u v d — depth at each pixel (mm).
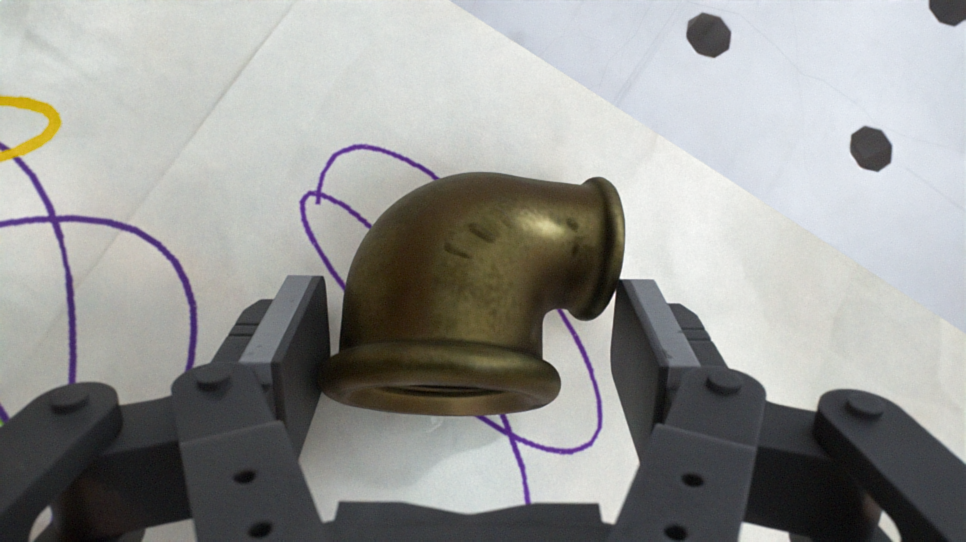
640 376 130
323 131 175
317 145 174
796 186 190
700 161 187
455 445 167
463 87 182
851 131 195
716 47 204
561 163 182
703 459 86
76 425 98
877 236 191
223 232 168
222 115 173
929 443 98
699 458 86
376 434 165
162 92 172
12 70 168
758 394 108
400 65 181
